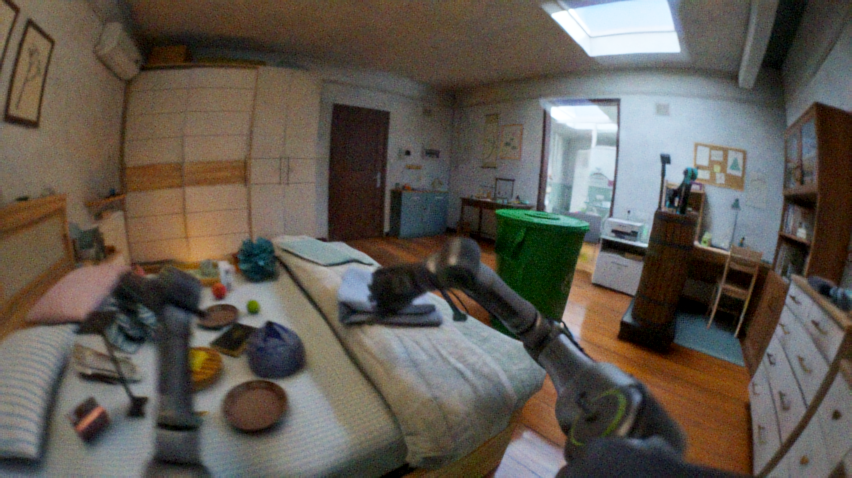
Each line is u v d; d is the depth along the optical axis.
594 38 2.486
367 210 4.468
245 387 0.562
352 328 0.759
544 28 2.242
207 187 2.418
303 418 0.531
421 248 4.174
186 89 1.998
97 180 1.222
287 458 0.412
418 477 0.541
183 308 0.326
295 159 3.009
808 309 0.444
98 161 1.206
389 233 4.825
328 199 3.990
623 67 2.617
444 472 0.619
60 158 0.650
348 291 0.865
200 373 0.528
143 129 1.780
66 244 0.675
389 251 3.900
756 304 1.474
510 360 0.741
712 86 1.844
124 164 1.707
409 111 4.542
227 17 1.800
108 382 0.337
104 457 0.173
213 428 0.414
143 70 1.565
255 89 2.489
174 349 0.281
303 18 2.182
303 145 3.030
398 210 4.527
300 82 2.798
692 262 2.321
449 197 5.473
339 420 0.551
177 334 0.294
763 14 0.538
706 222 2.192
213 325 0.772
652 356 1.537
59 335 0.302
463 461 0.665
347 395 0.638
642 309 1.707
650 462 0.101
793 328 0.540
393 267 0.579
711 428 0.770
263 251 1.241
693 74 1.988
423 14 2.263
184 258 2.376
